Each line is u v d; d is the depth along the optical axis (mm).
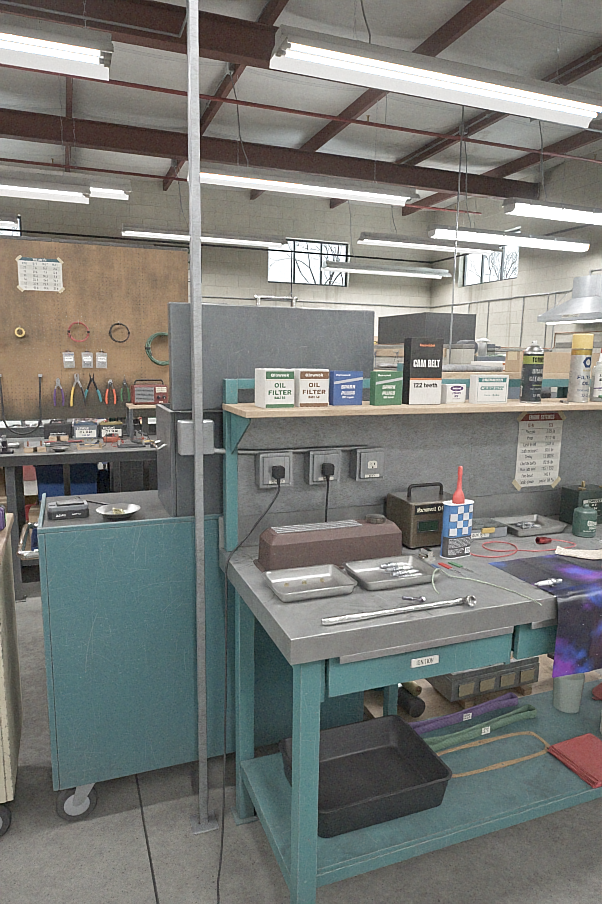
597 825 1975
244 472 1856
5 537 1860
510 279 9955
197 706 1992
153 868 1786
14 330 4199
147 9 4657
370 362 1990
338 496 1983
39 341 4265
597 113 4292
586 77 6031
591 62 5575
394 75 3717
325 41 3448
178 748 1992
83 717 1863
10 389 4249
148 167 9196
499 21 5045
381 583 1556
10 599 2024
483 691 2451
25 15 4332
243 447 1842
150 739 1952
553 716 2196
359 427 1969
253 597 1547
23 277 4165
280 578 1610
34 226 9469
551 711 2226
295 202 10860
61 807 1930
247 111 7002
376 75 3767
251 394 1862
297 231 10958
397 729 2007
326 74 3690
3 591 1840
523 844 1894
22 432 4378
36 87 6444
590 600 1566
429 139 7897
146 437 4020
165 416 1909
